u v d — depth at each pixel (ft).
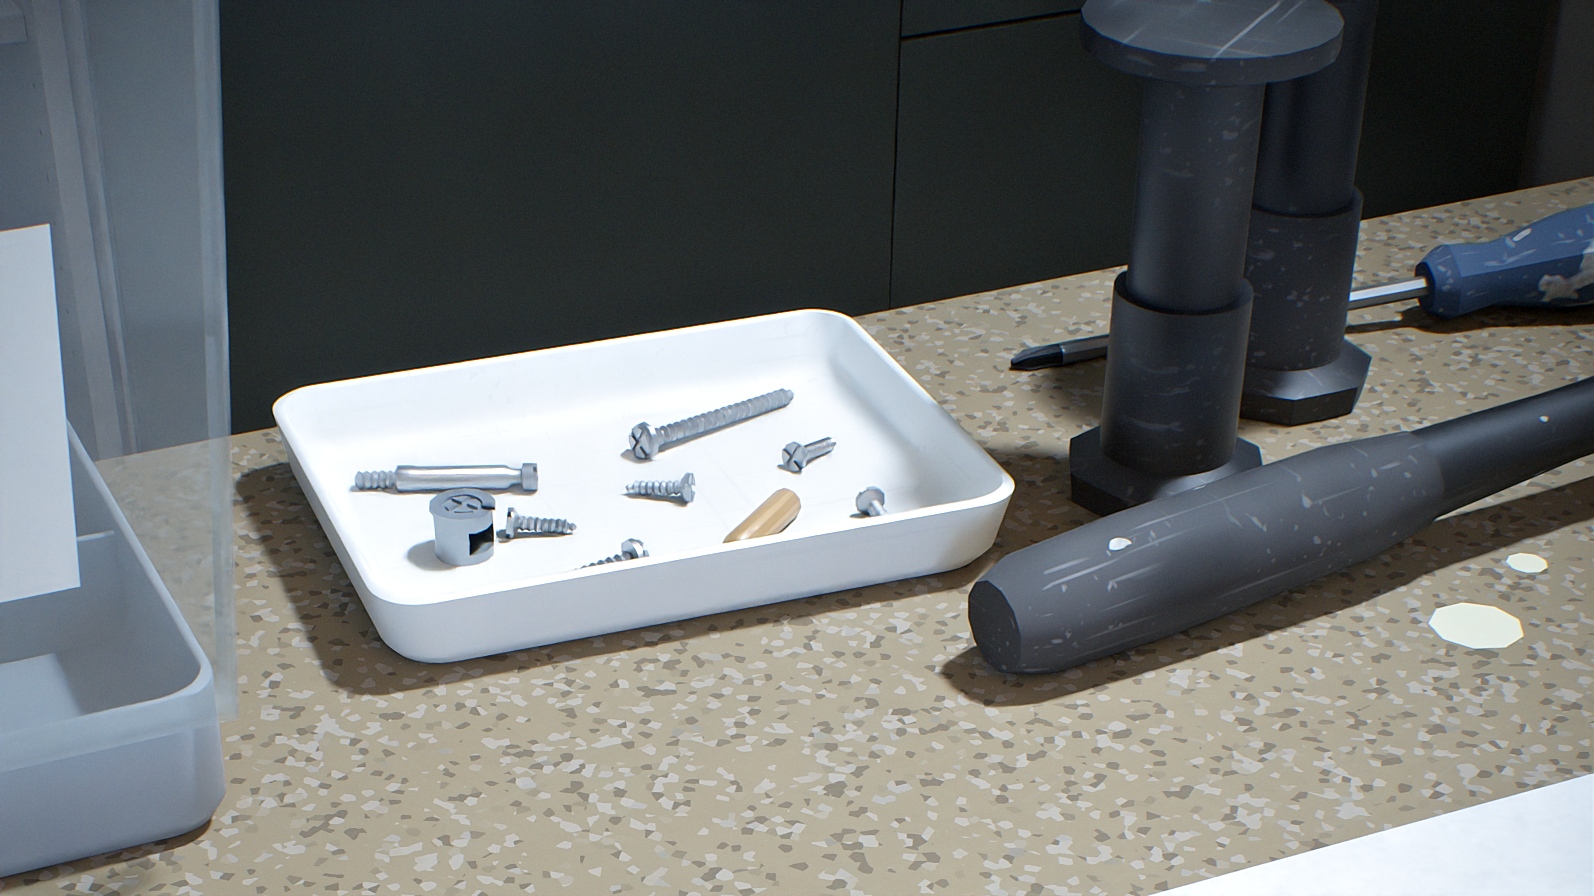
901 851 1.888
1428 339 2.563
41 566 1.665
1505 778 1.954
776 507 2.225
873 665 2.091
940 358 2.540
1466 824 1.802
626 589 2.089
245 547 2.256
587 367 2.404
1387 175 7.489
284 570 2.223
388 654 2.113
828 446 2.346
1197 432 2.234
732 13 6.470
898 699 2.051
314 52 6.118
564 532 2.235
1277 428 2.414
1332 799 1.935
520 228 6.542
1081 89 6.960
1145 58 2.038
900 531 2.142
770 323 2.443
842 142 6.766
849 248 6.933
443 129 6.334
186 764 1.870
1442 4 7.265
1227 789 1.947
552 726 2.025
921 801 1.938
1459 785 1.948
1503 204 2.831
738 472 2.327
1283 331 2.396
